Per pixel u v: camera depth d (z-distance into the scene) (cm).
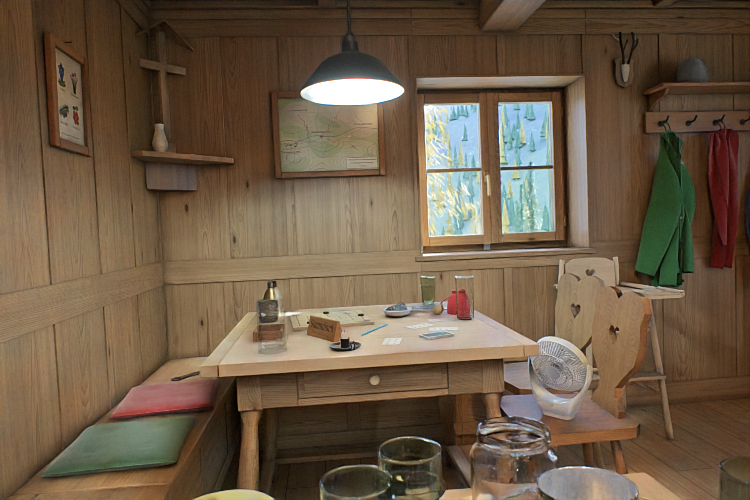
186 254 294.3
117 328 225.9
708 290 325.5
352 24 297.2
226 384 240.2
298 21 294.3
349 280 303.7
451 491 74.5
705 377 327.7
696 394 326.9
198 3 286.5
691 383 326.3
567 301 247.9
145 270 263.0
